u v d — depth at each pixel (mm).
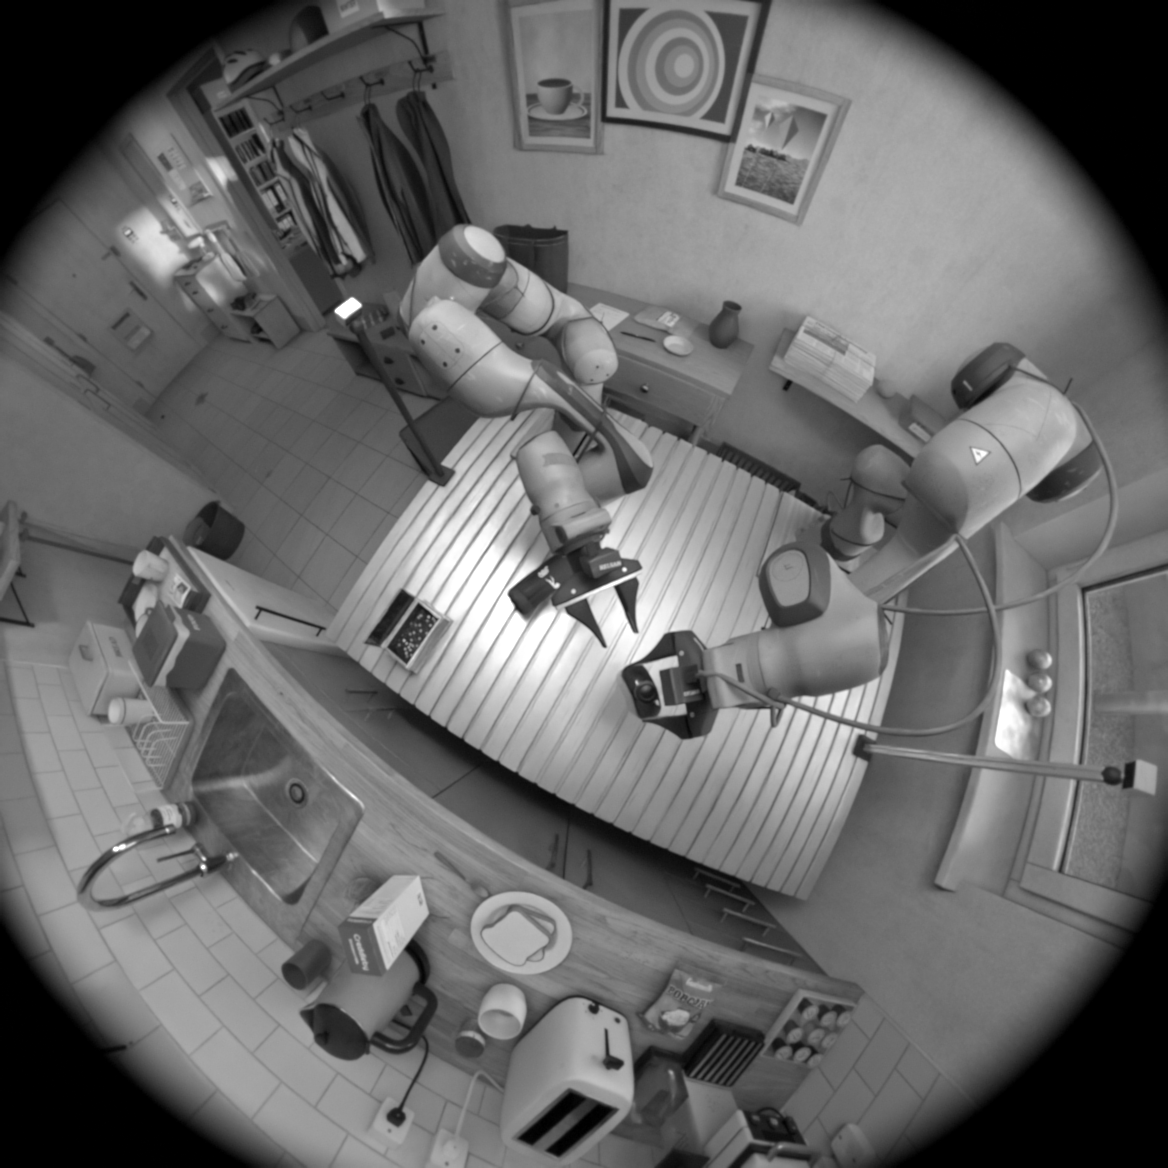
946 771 598
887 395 855
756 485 941
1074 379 437
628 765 738
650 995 459
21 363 488
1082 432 168
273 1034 283
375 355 540
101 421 880
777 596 341
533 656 825
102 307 1498
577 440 907
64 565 791
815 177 506
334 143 808
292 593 1385
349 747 621
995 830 426
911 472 286
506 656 815
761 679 334
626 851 975
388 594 864
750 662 346
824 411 1170
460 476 962
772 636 344
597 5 311
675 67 403
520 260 1032
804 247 699
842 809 675
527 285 479
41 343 958
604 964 487
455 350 384
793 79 336
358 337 489
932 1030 253
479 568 880
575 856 785
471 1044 380
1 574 383
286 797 728
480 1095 351
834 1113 252
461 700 798
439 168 824
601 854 870
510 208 992
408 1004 446
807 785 702
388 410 2047
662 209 806
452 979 473
